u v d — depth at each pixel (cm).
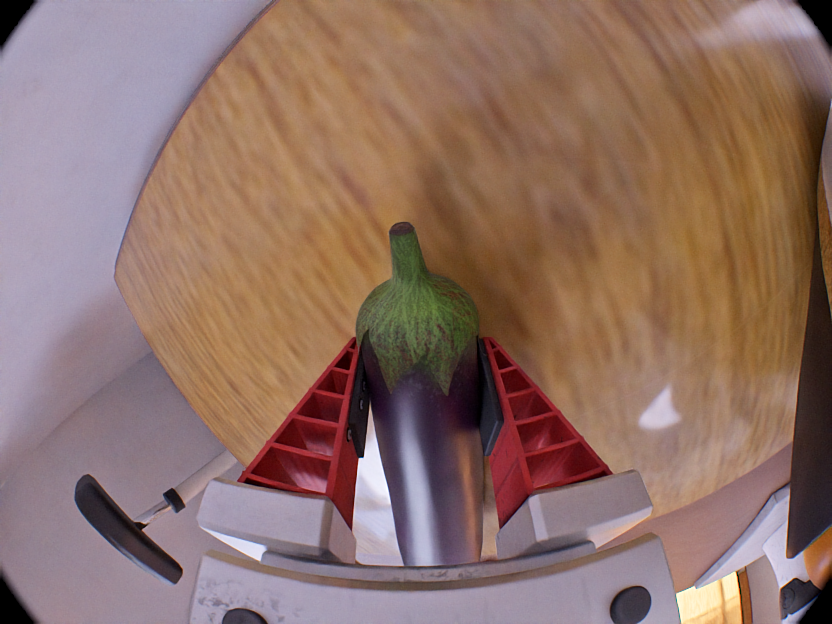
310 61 7.9
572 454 6.4
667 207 7.2
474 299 10.3
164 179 11.5
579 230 8.4
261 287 12.5
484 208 9.0
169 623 33.7
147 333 17.9
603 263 8.6
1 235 5.1
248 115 9.3
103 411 54.5
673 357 9.0
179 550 54.1
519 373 8.2
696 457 10.5
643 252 8.0
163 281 14.6
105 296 25.6
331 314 12.1
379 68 7.7
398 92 8.0
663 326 8.7
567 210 8.3
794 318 6.2
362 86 8.1
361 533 21.3
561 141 7.5
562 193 8.1
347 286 11.3
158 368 77.2
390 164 9.1
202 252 12.7
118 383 62.4
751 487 10.2
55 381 25.4
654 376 9.6
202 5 6.9
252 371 15.2
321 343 12.9
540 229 8.8
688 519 12.7
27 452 23.8
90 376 41.1
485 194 8.8
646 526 13.7
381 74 7.8
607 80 6.1
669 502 12.2
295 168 9.8
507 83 7.1
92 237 15.8
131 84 8.1
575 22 5.5
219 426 19.7
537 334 10.2
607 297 9.0
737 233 6.5
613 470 12.0
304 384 14.4
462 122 8.0
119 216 17.4
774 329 6.9
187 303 14.6
